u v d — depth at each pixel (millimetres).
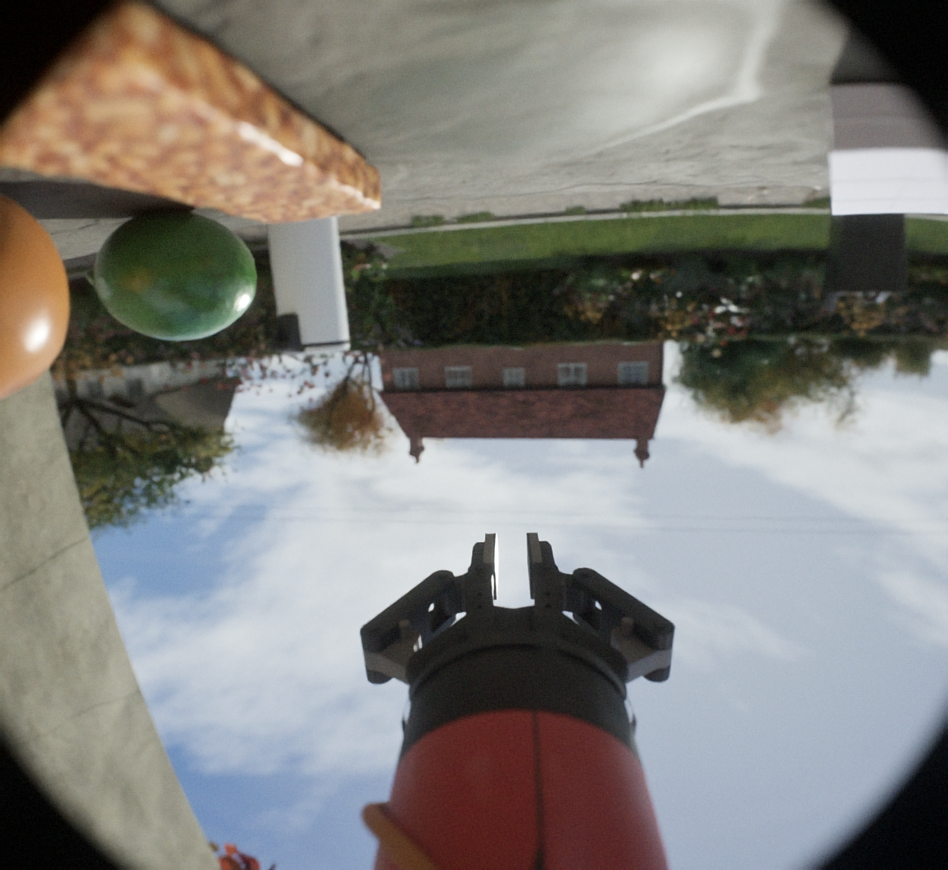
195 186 108
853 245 1781
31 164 73
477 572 238
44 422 993
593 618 228
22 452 938
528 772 105
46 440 997
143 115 65
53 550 1003
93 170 85
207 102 70
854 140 94
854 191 133
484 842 90
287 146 95
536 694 128
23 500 936
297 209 145
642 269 5205
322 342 2423
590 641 186
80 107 58
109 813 1039
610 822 96
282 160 97
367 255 3794
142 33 54
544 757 109
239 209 136
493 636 152
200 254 180
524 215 2786
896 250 1710
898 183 117
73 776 960
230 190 114
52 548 1001
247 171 102
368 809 111
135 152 80
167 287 176
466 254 4568
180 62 62
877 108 89
